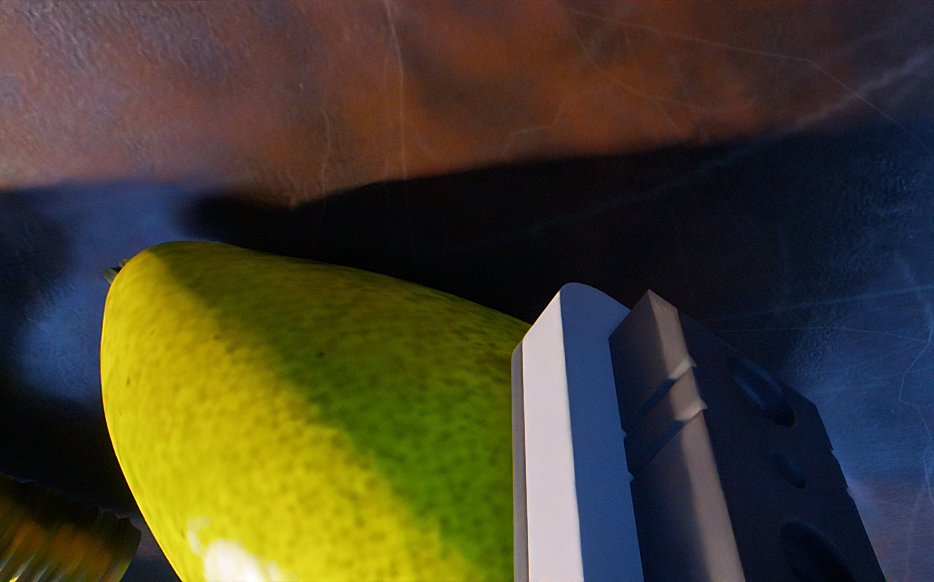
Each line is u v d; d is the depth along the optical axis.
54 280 0.081
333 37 0.066
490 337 0.070
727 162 0.078
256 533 0.060
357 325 0.064
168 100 0.068
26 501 0.097
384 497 0.059
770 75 0.072
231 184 0.075
